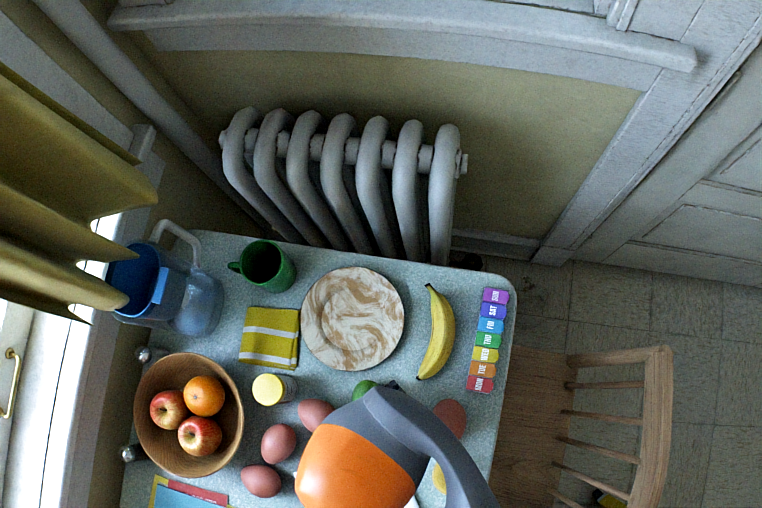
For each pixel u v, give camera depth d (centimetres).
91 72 69.6
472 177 111.0
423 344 84.9
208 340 90.2
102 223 77.8
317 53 75.6
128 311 71.6
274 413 84.7
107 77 69.4
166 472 83.7
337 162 79.5
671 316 148.3
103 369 81.0
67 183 61.3
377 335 85.9
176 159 100.5
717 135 71.1
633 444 138.5
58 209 65.8
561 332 152.8
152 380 83.3
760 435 130.5
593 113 75.4
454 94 80.0
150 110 79.4
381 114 91.5
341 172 81.0
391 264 89.8
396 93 83.3
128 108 81.3
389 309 86.1
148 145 82.3
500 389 80.8
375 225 95.1
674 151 80.1
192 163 107.4
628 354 78.9
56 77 60.2
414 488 47.0
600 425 142.2
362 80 81.3
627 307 151.7
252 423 84.7
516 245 149.7
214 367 82.4
